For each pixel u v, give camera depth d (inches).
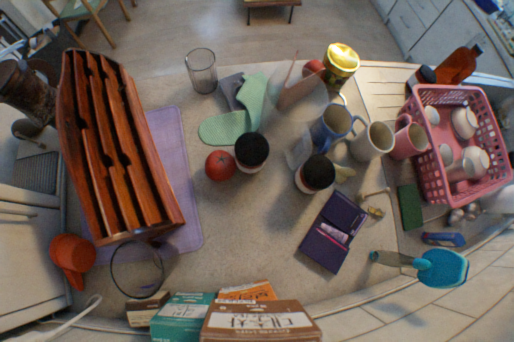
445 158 15.18
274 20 65.67
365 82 20.60
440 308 8.50
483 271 9.44
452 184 17.05
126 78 18.09
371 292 14.05
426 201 16.89
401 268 15.57
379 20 67.18
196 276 16.13
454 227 15.37
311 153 18.53
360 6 69.13
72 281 14.86
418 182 17.68
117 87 17.50
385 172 17.93
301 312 9.16
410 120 16.11
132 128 17.52
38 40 45.29
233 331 7.44
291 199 17.57
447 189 13.53
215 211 17.45
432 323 7.61
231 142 18.76
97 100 13.80
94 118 14.02
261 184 17.94
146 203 13.41
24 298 10.16
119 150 14.68
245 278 16.04
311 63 18.27
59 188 17.02
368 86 20.47
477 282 8.71
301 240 16.69
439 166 14.19
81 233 17.01
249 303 10.69
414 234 16.41
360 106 19.70
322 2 68.94
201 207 17.55
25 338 6.13
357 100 19.88
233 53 61.81
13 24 42.52
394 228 16.58
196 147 18.87
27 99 12.72
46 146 19.32
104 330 12.86
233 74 19.72
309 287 15.67
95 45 65.68
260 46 62.43
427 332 7.13
